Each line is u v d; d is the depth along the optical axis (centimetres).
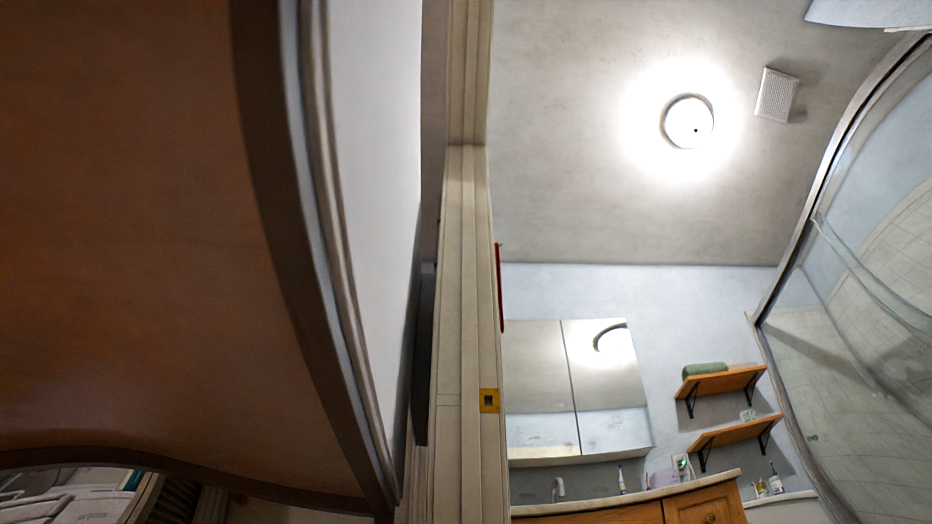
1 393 67.6
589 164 224.2
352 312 51.5
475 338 101.9
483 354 100.0
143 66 29.4
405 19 77.5
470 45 145.1
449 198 144.5
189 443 80.3
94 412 74.6
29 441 84.6
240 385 60.8
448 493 74.9
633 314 238.5
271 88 28.7
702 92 194.8
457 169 158.1
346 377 52.4
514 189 233.7
